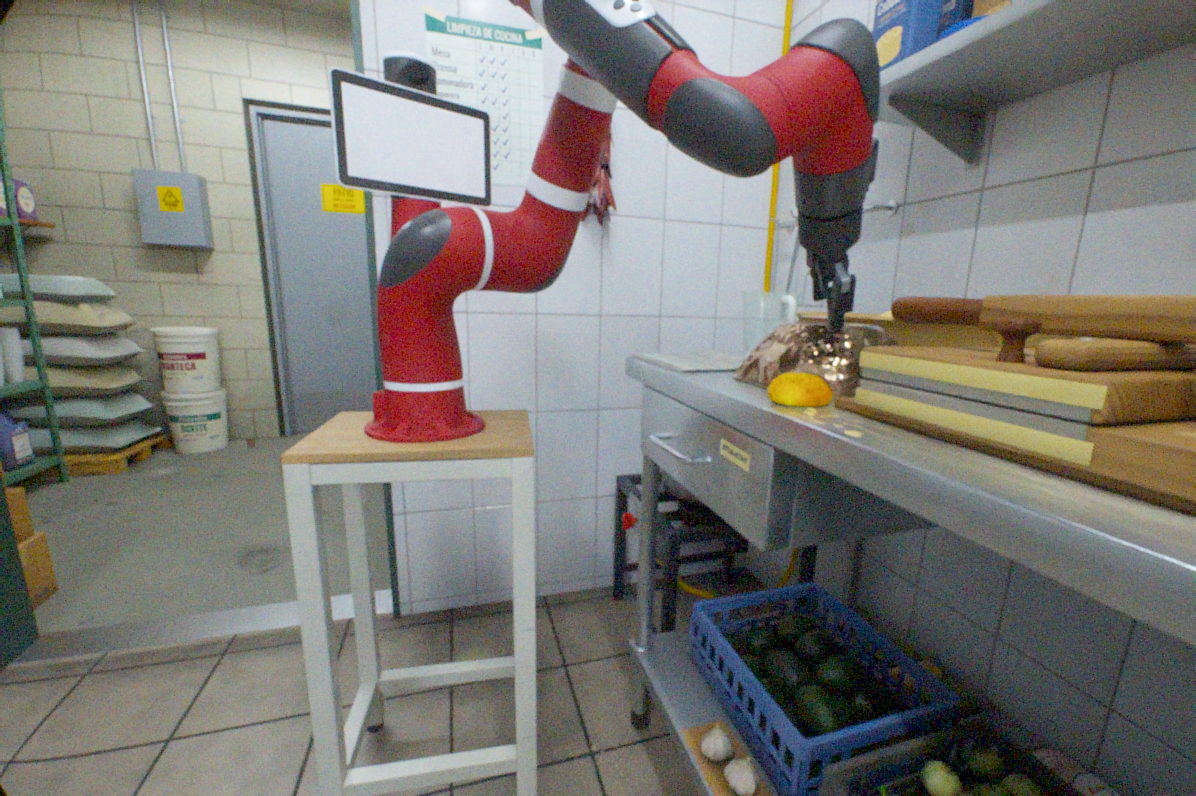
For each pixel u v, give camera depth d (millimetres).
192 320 3222
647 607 1158
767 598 1202
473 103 1395
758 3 1578
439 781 957
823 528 649
